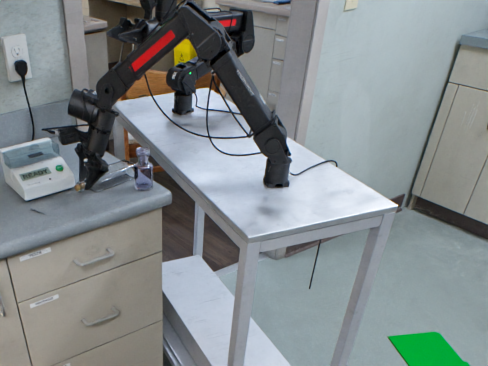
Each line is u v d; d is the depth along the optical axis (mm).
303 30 2090
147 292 1589
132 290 1552
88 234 1358
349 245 2835
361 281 1322
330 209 1186
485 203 2693
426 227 2932
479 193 2699
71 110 1284
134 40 1473
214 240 2954
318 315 2402
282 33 3414
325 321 2367
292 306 2462
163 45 1141
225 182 1322
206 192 1285
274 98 3679
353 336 1444
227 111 1711
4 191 1448
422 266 2649
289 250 2778
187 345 1921
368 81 2379
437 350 2178
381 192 2919
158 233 1477
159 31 1125
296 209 1195
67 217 1313
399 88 2511
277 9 3344
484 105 2526
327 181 1294
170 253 2876
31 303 1391
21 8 1508
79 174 1414
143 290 1576
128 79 1205
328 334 2299
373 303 2446
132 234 1432
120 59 5340
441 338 2231
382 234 1227
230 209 1213
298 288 2566
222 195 1268
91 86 3626
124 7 5446
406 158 2857
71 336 1533
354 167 2676
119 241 1423
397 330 2294
